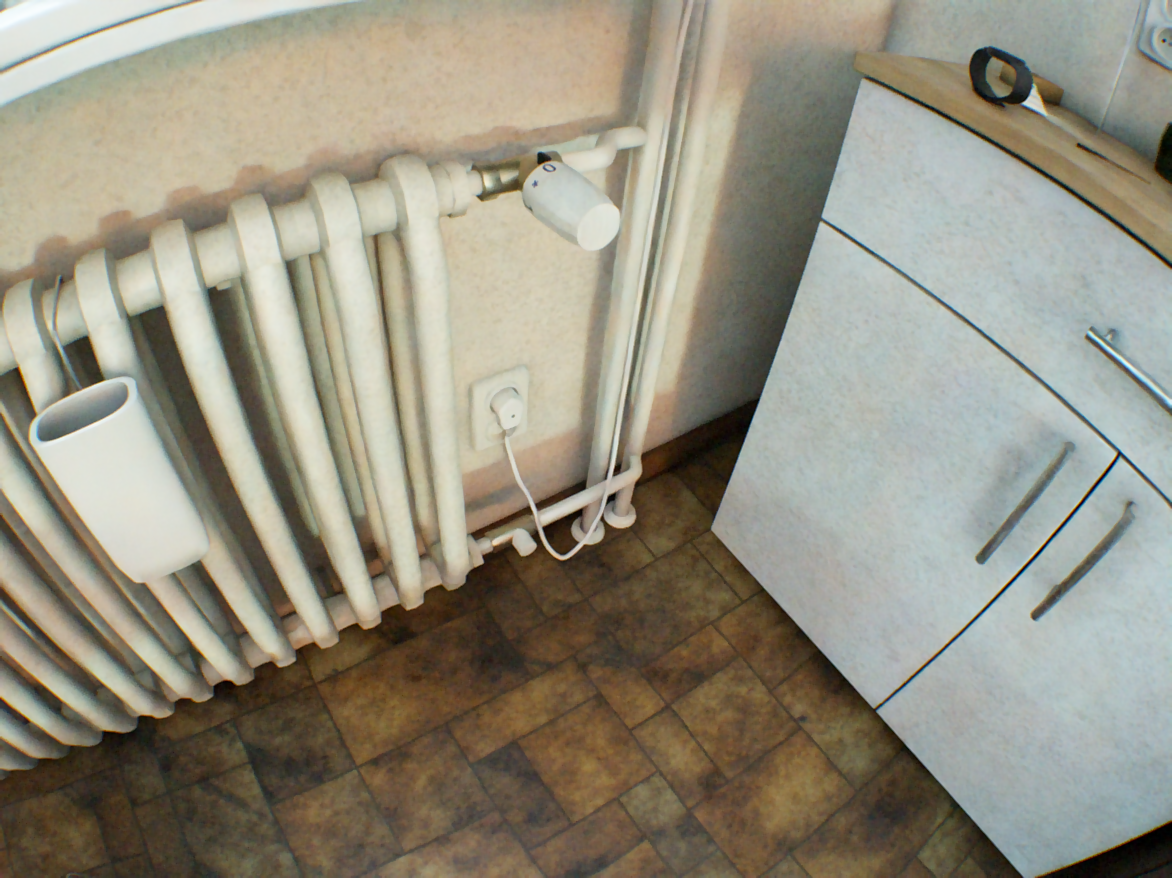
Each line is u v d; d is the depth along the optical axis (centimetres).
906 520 67.8
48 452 31.8
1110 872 46.5
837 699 90.4
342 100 47.6
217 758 74.2
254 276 40.9
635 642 95.5
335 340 55.9
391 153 53.6
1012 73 56.9
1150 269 36.3
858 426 69.7
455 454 62.9
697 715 87.9
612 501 112.8
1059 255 43.2
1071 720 53.0
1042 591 54.0
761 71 71.2
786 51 70.9
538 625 96.1
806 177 90.1
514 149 60.8
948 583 64.9
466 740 82.4
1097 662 49.2
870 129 54.3
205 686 65.9
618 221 47.6
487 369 79.0
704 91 60.5
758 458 86.5
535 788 78.6
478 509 96.9
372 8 43.4
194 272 38.1
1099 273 40.5
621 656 93.7
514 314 75.7
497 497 97.7
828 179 93.5
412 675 88.1
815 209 96.8
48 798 61.8
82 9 18.3
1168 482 39.5
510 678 89.6
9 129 30.7
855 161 57.3
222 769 73.3
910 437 63.8
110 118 36.2
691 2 47.1
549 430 94.4
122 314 36.5
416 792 76.2
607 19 55.9
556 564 103.9
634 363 95.8
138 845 61.9
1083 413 45.7
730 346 108.4
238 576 55.6
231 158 45.0
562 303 79.1
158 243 36.6
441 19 47.4
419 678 88.0
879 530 71.8
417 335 52.3
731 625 98.7
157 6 20.7
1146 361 39.0
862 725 87.4
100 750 70.0
